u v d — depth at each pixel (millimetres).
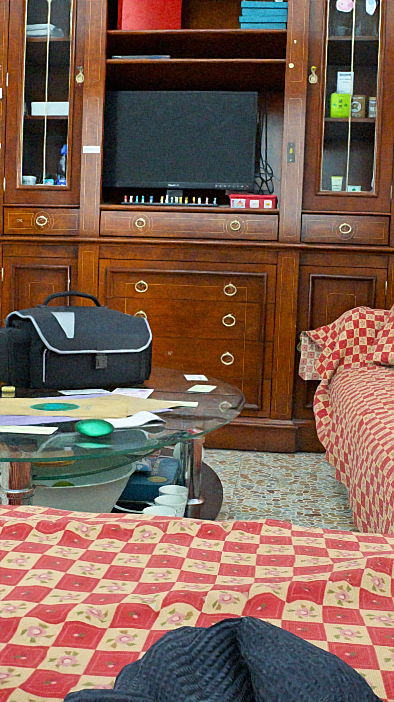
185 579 562
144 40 2946
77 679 411
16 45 2945
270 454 2860
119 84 3198
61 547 632
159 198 3317
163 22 3027
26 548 619
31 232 3001
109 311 1695
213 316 2898
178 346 2925
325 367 2581
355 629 485
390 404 1673
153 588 540
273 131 3231
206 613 500
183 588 526
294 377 2919
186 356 2925
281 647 356
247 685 356
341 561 606
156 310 2924
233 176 2989
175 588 529
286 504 2185
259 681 338
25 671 412
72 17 2908
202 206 2905
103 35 2850
